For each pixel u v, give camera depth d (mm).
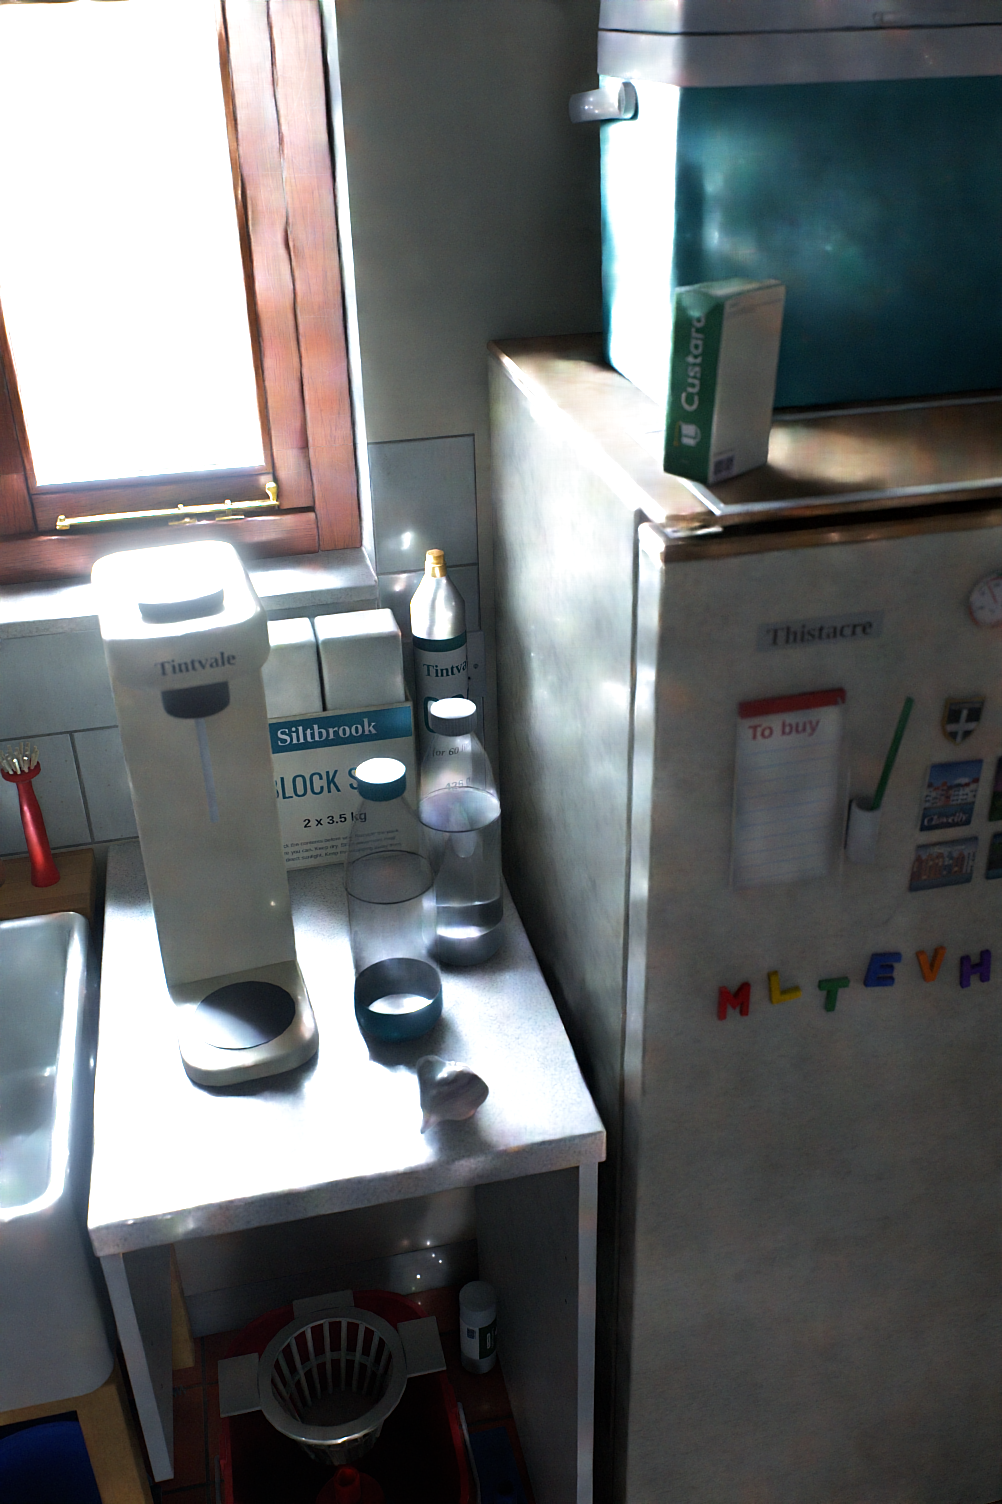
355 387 1497
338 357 1513
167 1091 1252
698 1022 1171
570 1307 1376
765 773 1051
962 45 1044
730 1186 1282
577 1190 1261
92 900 1547
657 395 1181
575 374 1286
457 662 1498
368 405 1445
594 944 1298
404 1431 1899
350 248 1377
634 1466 1464
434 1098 1183
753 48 1012
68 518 1546
